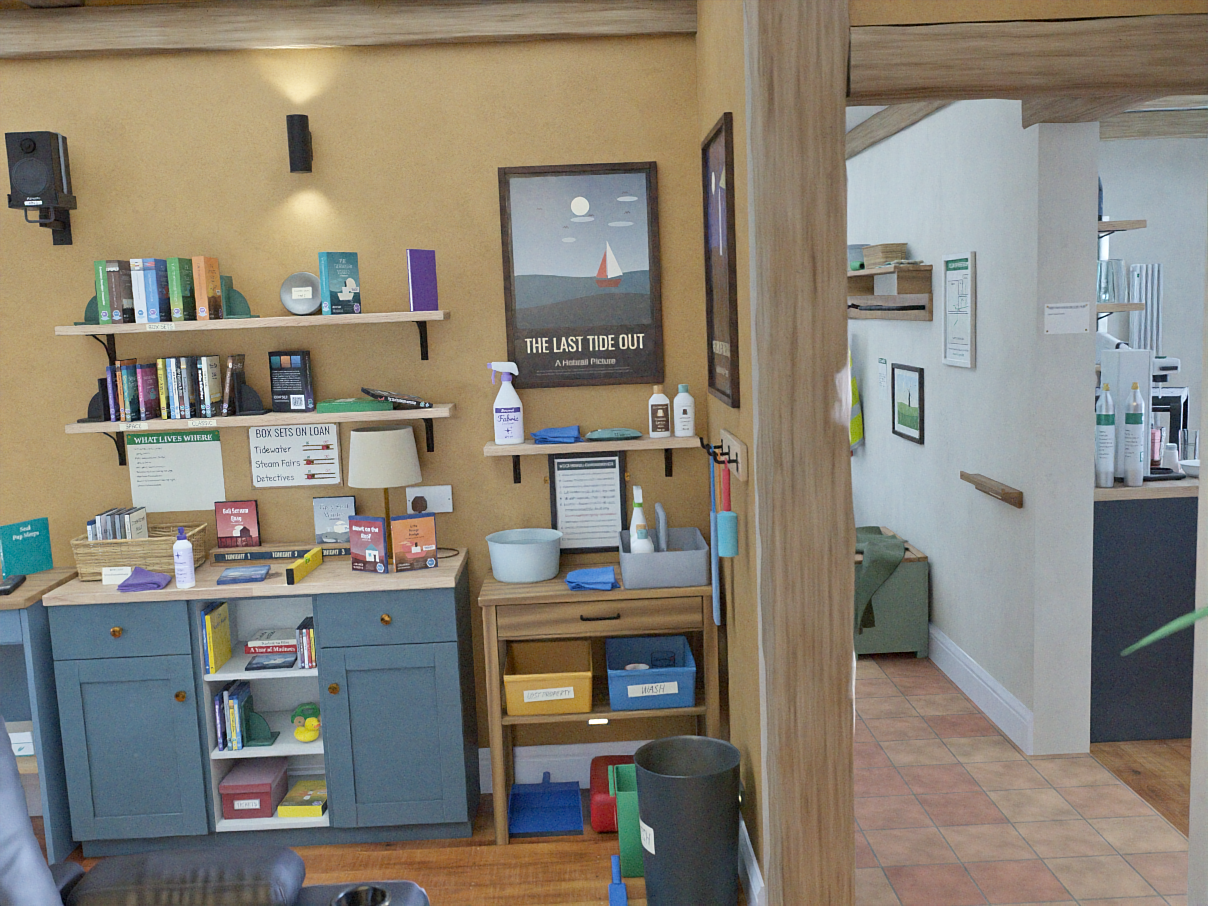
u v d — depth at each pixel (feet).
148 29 11.407
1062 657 12.989
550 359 12.130
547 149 11.875
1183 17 8.030
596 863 11.006
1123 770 12.617
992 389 13.915
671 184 11.956
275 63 11.691
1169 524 13.087
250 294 11.990
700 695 11.744
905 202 17.209
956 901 10.053
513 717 11.333
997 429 13.807
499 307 12.076
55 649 11.080
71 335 11.996
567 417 12.249
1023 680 13.326
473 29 11.486
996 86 8.080
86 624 11.056
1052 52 8.028
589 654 12.360
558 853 11.239
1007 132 13.079
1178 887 10.133
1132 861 10.622
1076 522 12.786
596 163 11.839
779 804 8.751
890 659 16.777
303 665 11.325
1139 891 10.093
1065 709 13.071
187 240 11.900
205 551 12.161
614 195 11.923
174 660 11.126
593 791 11.667
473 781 12.031
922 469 16.942
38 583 11.496
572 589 11.228
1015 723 13.462
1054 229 12.351
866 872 10.622
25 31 11.376
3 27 11.365
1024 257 12.744
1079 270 12.416
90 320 11.627
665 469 12.334
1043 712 13.069
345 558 11.960
